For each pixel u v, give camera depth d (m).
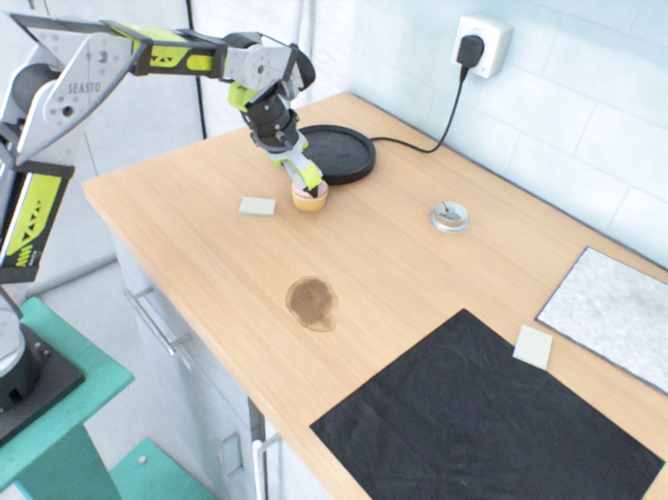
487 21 0.851
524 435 0.590
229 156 0.974
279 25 1.319
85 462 0.793
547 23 0.799
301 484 0.717
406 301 0.731
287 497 0.804
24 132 0.496
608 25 0.736
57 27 0.487
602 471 0.565
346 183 0.928
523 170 0.939
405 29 1.010
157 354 1.131
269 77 0.678
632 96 0.750
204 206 0.860
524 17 0.822
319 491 0.667
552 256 0.821
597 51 0.761
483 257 0.809
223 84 1.669
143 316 0.846
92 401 0.660
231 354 0.647
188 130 1.853
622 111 0.769
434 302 0.733
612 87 0.765
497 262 0.802
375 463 0.555
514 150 0.936
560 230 0.870
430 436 0.582
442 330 0.695
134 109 1.670
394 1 1.003
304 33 1.257
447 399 0.618
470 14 0.891
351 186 0.927
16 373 0.613
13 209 0.576
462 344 0.680
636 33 0.714
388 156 1.008
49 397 0.644
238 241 0.801
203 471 1.435
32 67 0.510
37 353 0.690
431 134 1.071
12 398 0.641
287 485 0.775
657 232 0.803
